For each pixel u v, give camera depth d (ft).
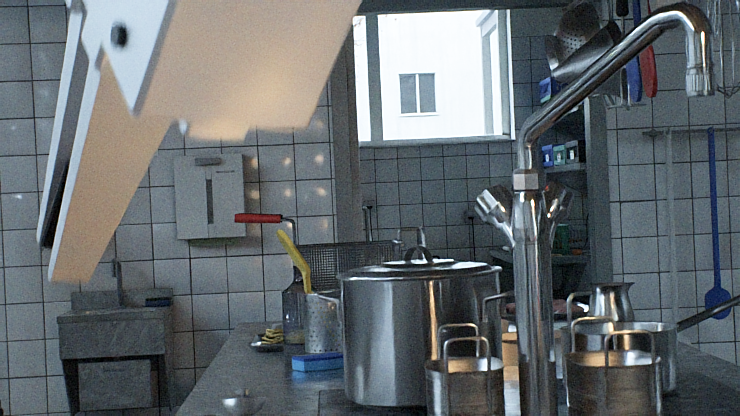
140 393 17.989
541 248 5.690
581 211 30.067
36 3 18.867
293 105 1.051
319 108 19.022
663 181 19.212
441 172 29.947
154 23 0.970
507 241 5.777
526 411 5.716
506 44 30.544
